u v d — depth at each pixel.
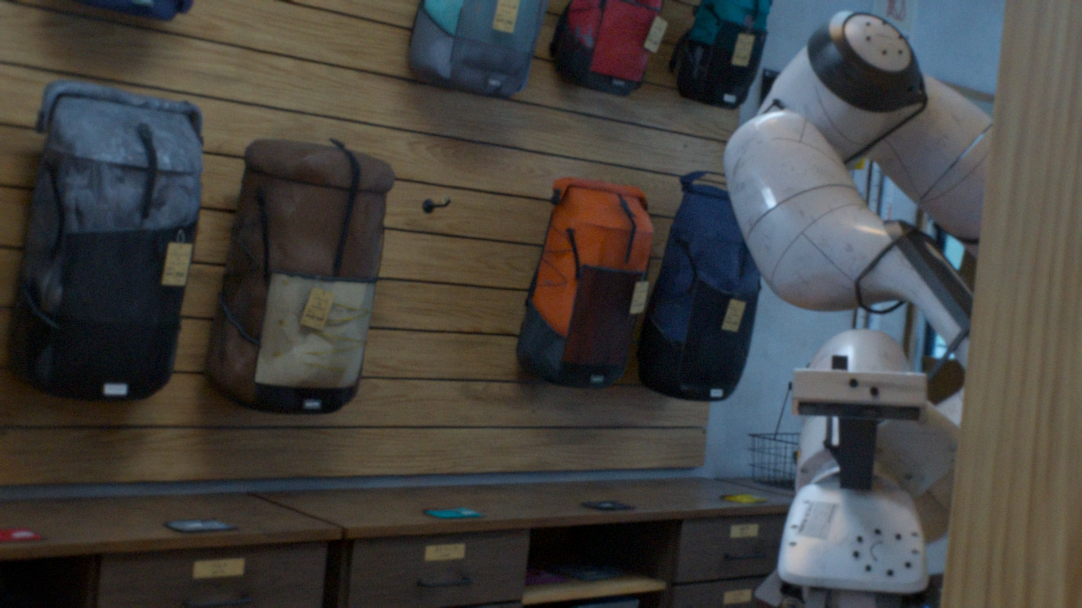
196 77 3.250
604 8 3.772
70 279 2.854
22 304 2.912
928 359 5.247
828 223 1.237
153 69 3.181
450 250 3.762
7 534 2.675
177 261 2.939
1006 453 0.615
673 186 4.286
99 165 2.829
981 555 0.621
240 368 3.157
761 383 4.663
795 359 4.766
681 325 4.071
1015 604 0.608
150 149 2.881
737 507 3.935
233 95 3.314
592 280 3.771
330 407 3.281
